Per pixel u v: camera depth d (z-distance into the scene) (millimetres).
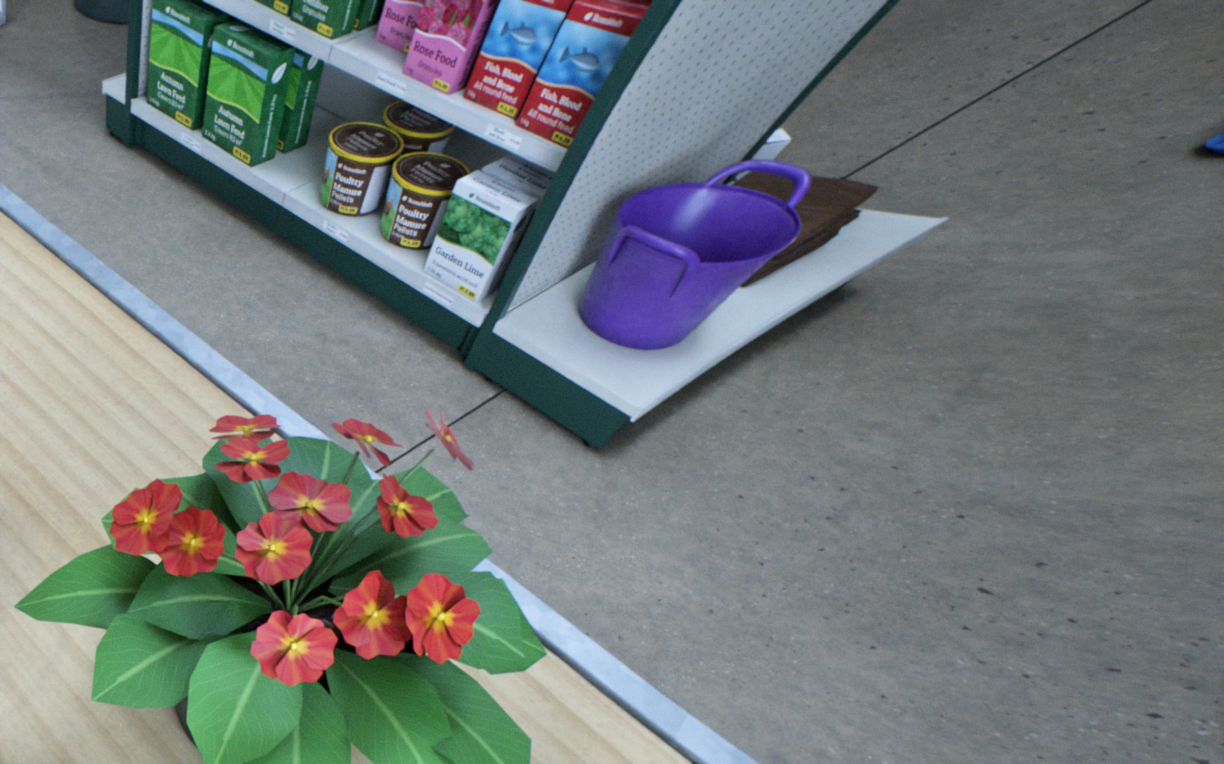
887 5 2046
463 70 1848
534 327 1954
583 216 1879
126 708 405
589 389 1864
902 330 2146
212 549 284
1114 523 1793
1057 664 1617
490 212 1864
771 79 1980
